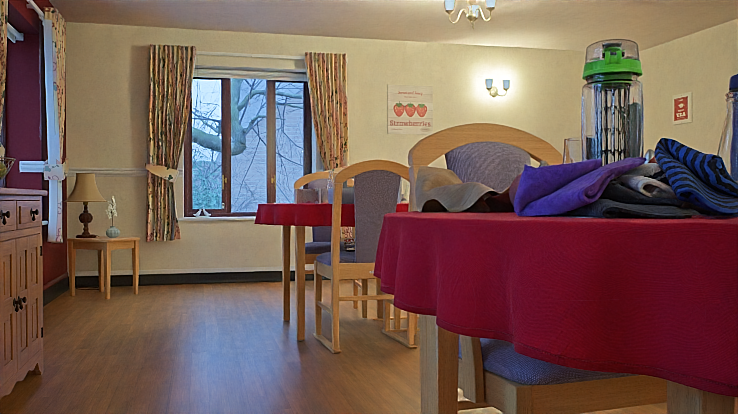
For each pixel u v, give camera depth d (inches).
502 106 285.37
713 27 253.05
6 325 100.99
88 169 246.26
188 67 249.45
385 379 119.53
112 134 248.92
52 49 197.72
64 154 241.87
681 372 26.76
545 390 52.22
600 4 223.81
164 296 222.83
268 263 263.10
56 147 202.64
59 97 201.30
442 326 33.84
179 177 254.76
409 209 143.94
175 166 249.97
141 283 251.80
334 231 139.37
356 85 270.36
